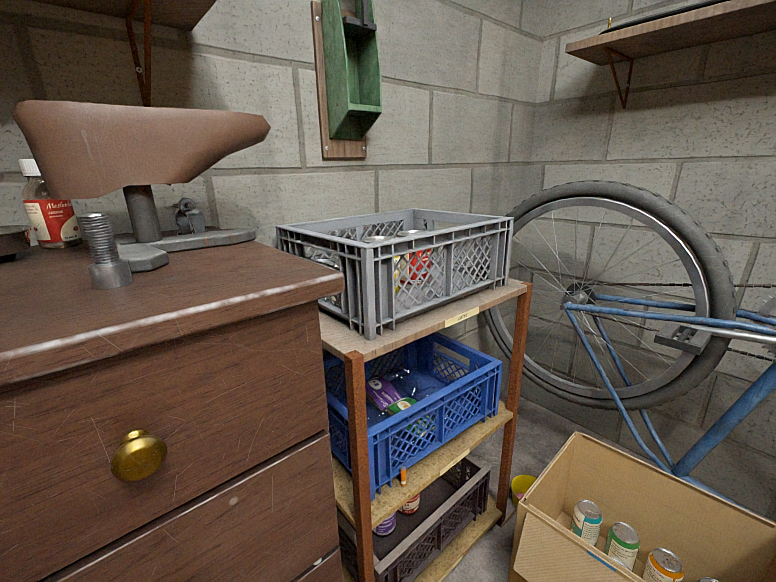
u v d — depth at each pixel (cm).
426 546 87.0
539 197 102.9
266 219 75.0
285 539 40.5
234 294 29.8
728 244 97.6
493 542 99.4
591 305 97.0
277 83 70.1
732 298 76.8
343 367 98.5
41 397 23.7
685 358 84.7
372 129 86.6
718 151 95.1
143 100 56.9
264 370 33.8
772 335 70.6
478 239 81.5
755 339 69.7
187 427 30.4
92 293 30.9
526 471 122.0
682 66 96.7
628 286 118.5
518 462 125.8
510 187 130.1
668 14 82.7
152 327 25.6
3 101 48.2
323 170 80.8
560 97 121.5
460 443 80.9
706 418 110.2
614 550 88.0
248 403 33.5
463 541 93.9
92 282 32.0
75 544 27.0
